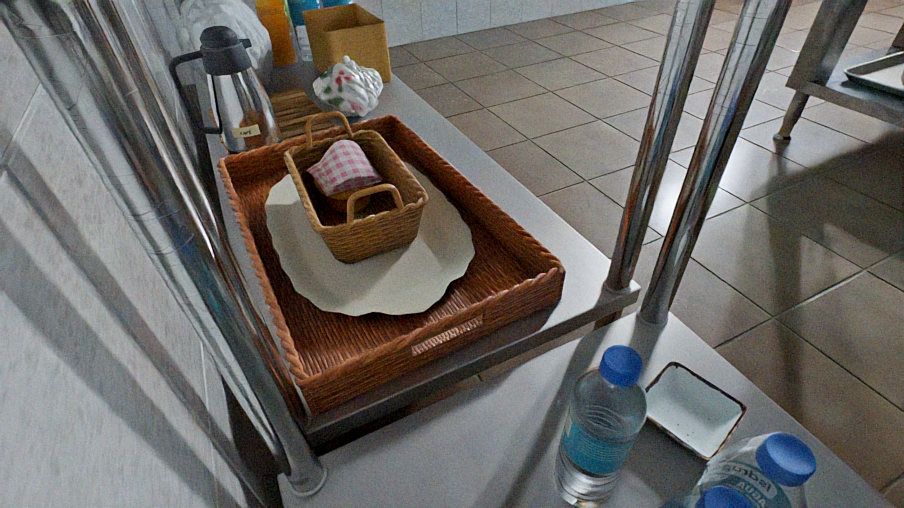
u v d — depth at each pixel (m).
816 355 0.876
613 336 0.675
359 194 0.688
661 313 0.666
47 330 0.247
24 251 0.252
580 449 0.427
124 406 0.304
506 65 2.102
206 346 0.350
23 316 0.231
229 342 0.348
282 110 1.292
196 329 0.337
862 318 0.938
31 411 0.212
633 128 1.596
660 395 0.589
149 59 0.945
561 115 1.693
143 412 0.329
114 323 0.333
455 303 0.725
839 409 0.792
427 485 0.526
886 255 1.076
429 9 2.334
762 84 1.838
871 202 1.230
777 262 1.070
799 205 1.231
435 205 0.904
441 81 1.984
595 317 0.736
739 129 0.483
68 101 0.223
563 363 0.643
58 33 0.206
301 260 0.806
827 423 0.774
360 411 0.601
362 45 1.354
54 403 0.231
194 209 0.292
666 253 0.604
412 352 0.618
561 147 1.513
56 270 0.278
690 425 0.560
